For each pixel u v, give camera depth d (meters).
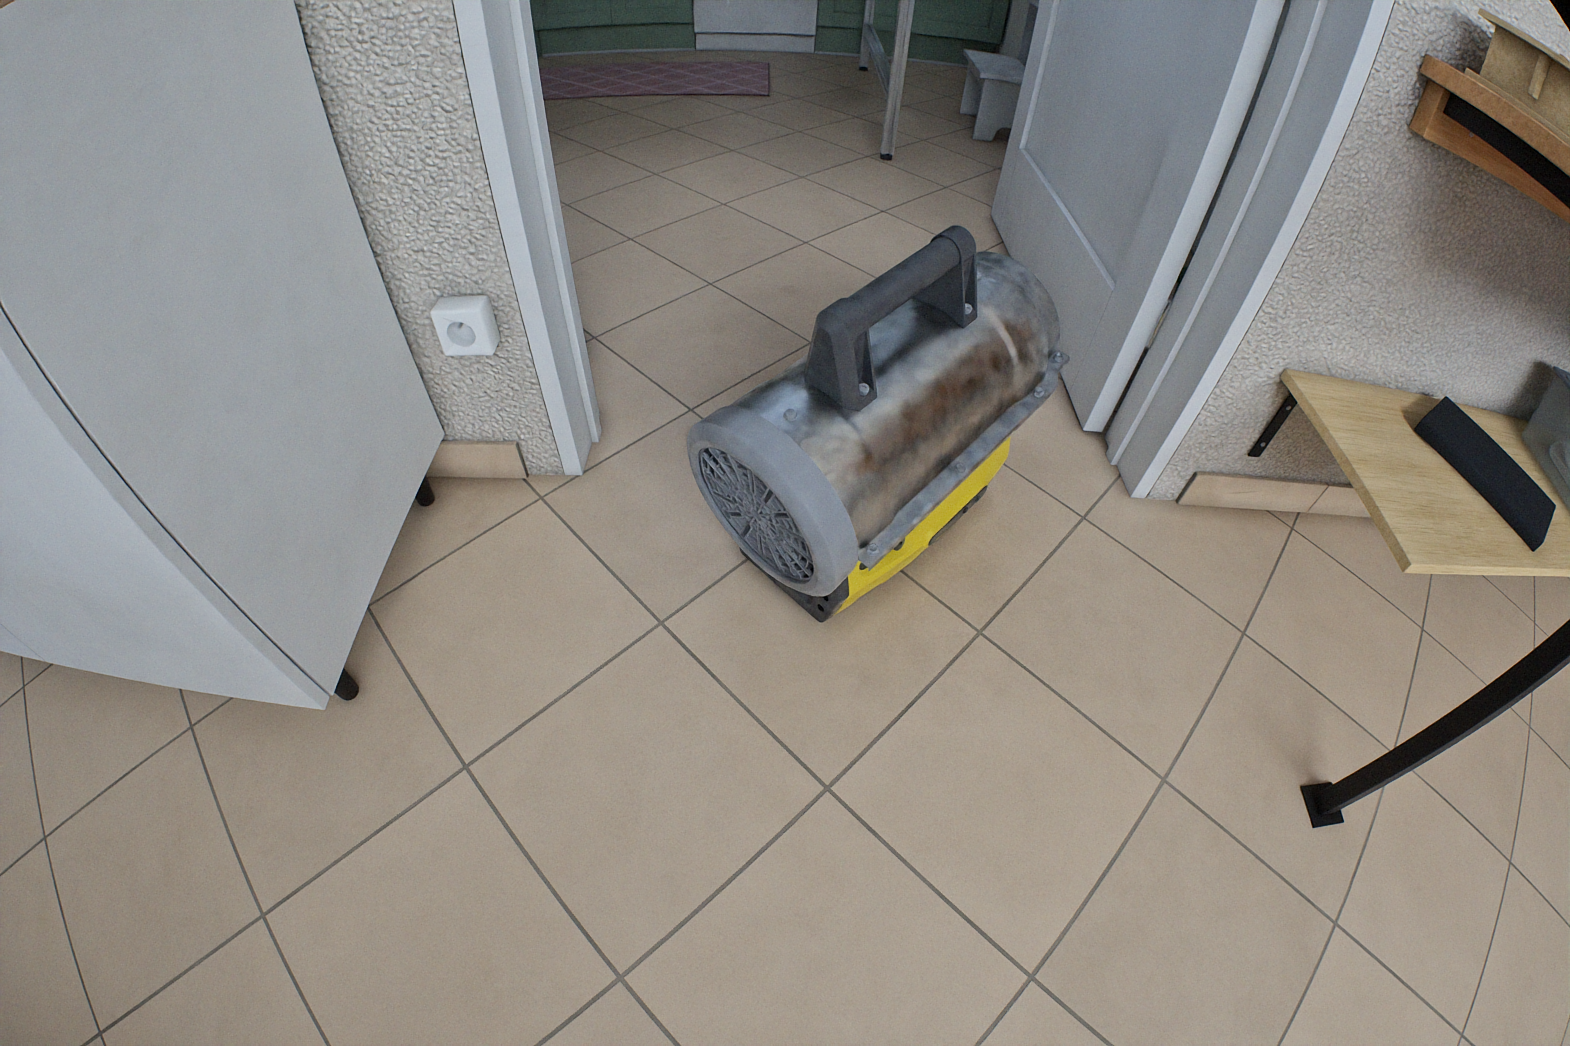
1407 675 0.827
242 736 0.746
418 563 0.932
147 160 0.366
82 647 0.613
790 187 1.776
